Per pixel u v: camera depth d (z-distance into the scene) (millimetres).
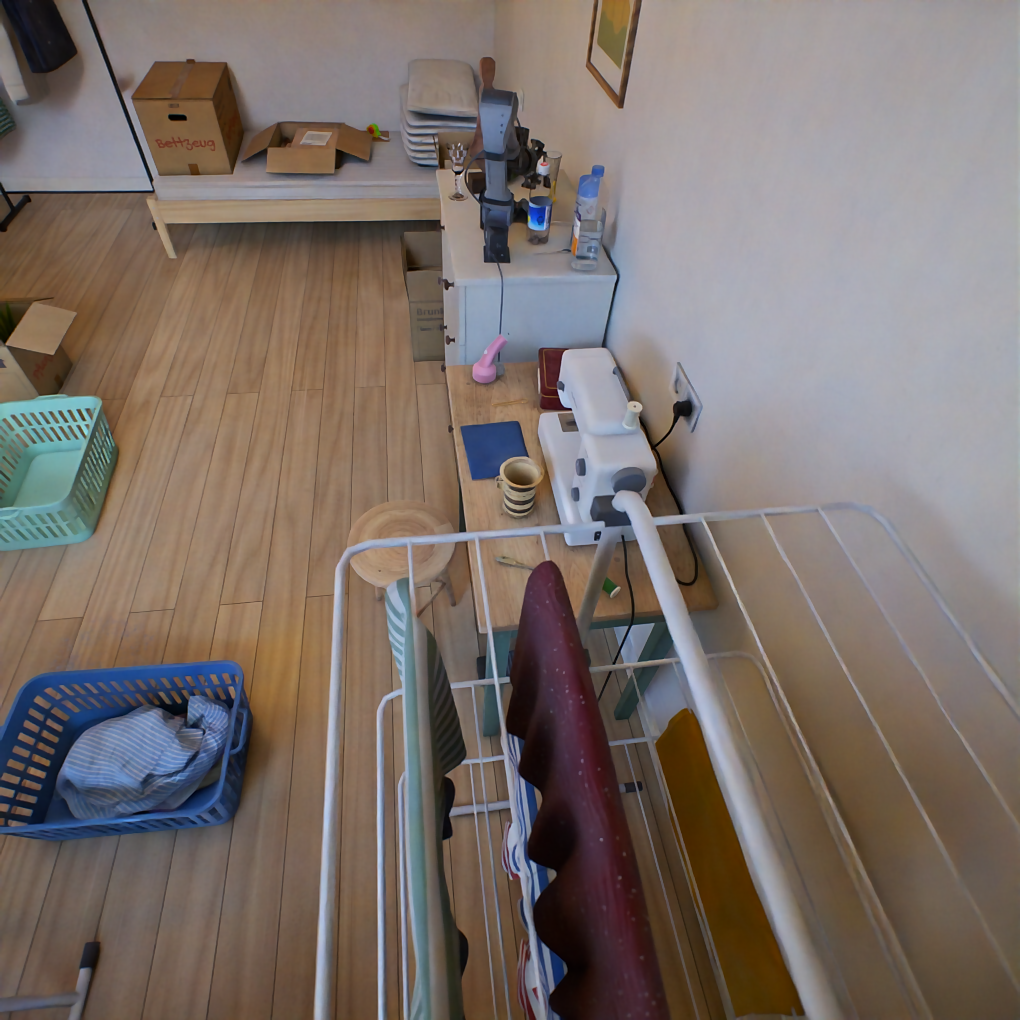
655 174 1492
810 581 1000
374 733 1804
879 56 779
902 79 747
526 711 772
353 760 1751
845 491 901
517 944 1486
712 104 1199
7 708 1799
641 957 428
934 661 762
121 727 1585
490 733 1801
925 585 666
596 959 506
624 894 454
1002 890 691
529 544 1364
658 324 1540
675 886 1582
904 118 748
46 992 1384
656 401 1590
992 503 669
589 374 1319
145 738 1579
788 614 1068
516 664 830
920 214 735
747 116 1082
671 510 1451
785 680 1093
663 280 1491
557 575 643
